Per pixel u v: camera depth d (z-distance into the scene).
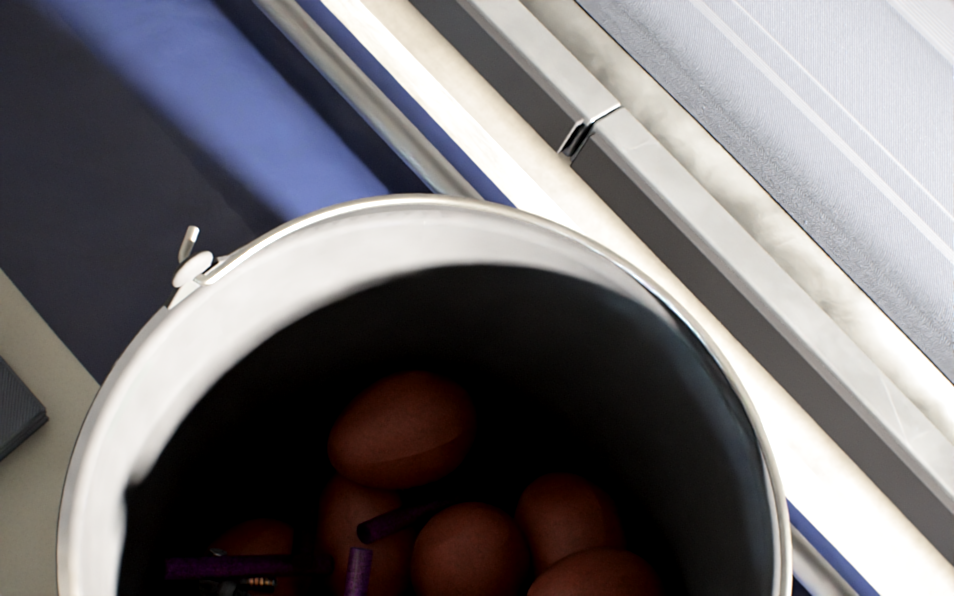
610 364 0.911
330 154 1.128
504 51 0.943
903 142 1.439
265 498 1.055
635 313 0.842
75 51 1.144
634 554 0.952
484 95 2.067
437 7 0.961
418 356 0.990
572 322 0.897
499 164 1.130
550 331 0.920
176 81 1.140
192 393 0.890
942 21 1.465
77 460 0.797
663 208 0.920
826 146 1.470
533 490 1.009
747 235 0.927
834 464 1.953
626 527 0.997
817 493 1.075
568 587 0.922
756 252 0.922
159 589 0.951
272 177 1.123
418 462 0.972
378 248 0.857
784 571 0.782
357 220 0.832
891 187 1.449
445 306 0.926
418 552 0.975
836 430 0.904
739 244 0.921
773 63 1.474
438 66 2.076
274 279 0.851
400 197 0.826
